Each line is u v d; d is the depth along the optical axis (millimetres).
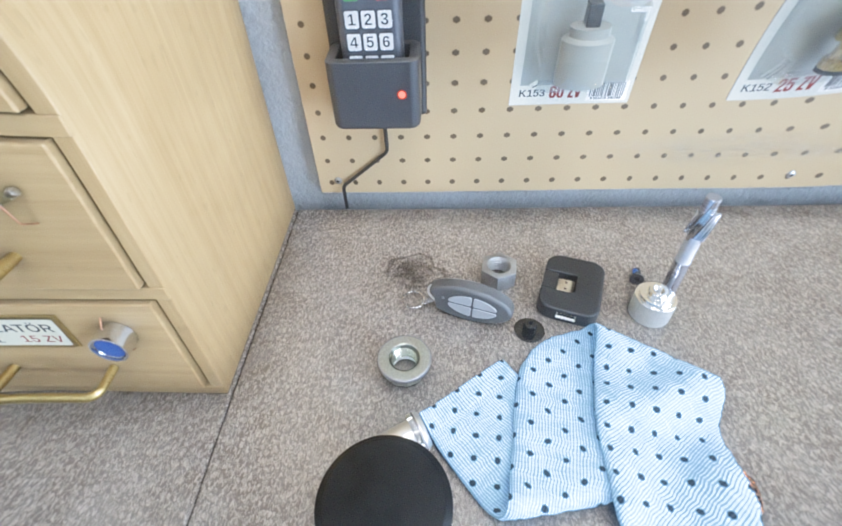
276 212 453
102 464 316
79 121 206
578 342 366
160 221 266
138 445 324
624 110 421
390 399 341
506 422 321
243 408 341
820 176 462
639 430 308
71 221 232
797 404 328
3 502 305
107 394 354
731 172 461
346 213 502
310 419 333
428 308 402
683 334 373
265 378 359
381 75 352
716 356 357
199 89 309
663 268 425
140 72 248
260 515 289
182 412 341
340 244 466
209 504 295
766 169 458
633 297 381
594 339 367
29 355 319
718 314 385
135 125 244
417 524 209
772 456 303
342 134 449
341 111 373
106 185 223
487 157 460
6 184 218
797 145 439
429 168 471
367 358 368
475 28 378
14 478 314
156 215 262
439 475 224
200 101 311
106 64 223
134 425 335
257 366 367
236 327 365
